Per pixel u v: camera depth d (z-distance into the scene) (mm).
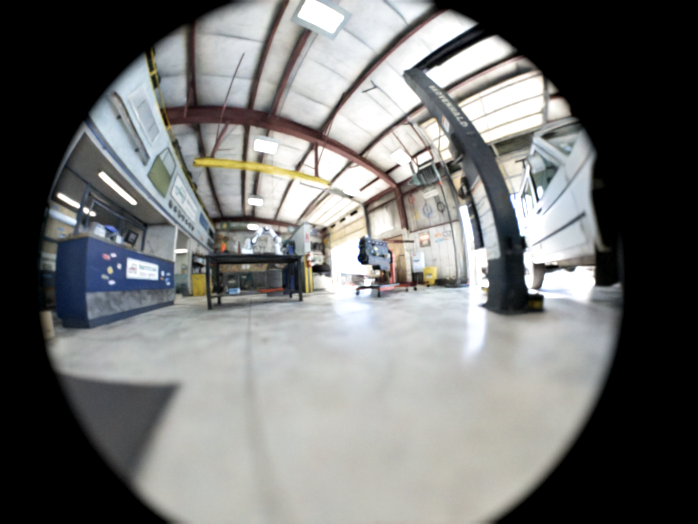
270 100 1784
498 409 126
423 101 895
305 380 428
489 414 130
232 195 5497
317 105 2086
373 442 180
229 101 1385
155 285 1344
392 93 1543
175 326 809
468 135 635
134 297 842
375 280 6373
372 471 114
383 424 224
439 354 471
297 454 157
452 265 3737
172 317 1057
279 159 3993
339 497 70
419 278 4850
